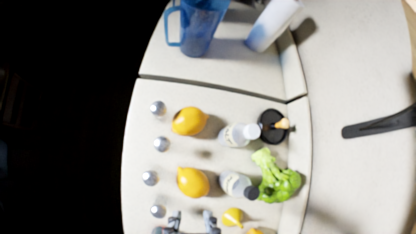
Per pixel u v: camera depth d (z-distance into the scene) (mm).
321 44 346
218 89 482
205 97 421
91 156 1004
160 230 279
